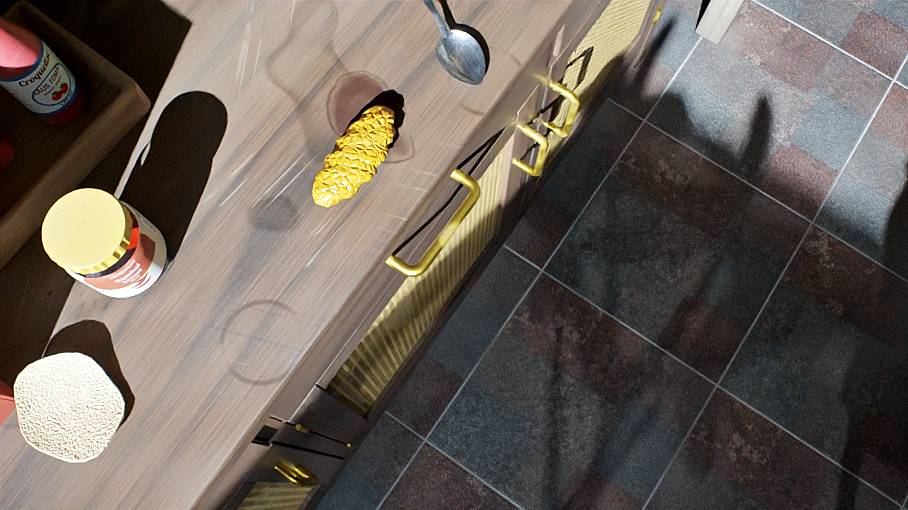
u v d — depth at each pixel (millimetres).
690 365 1480
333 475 1281
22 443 604
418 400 1463
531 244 1551
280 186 666
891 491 1410
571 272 1534
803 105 1639
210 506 706
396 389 1354
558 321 1506
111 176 669
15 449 602
